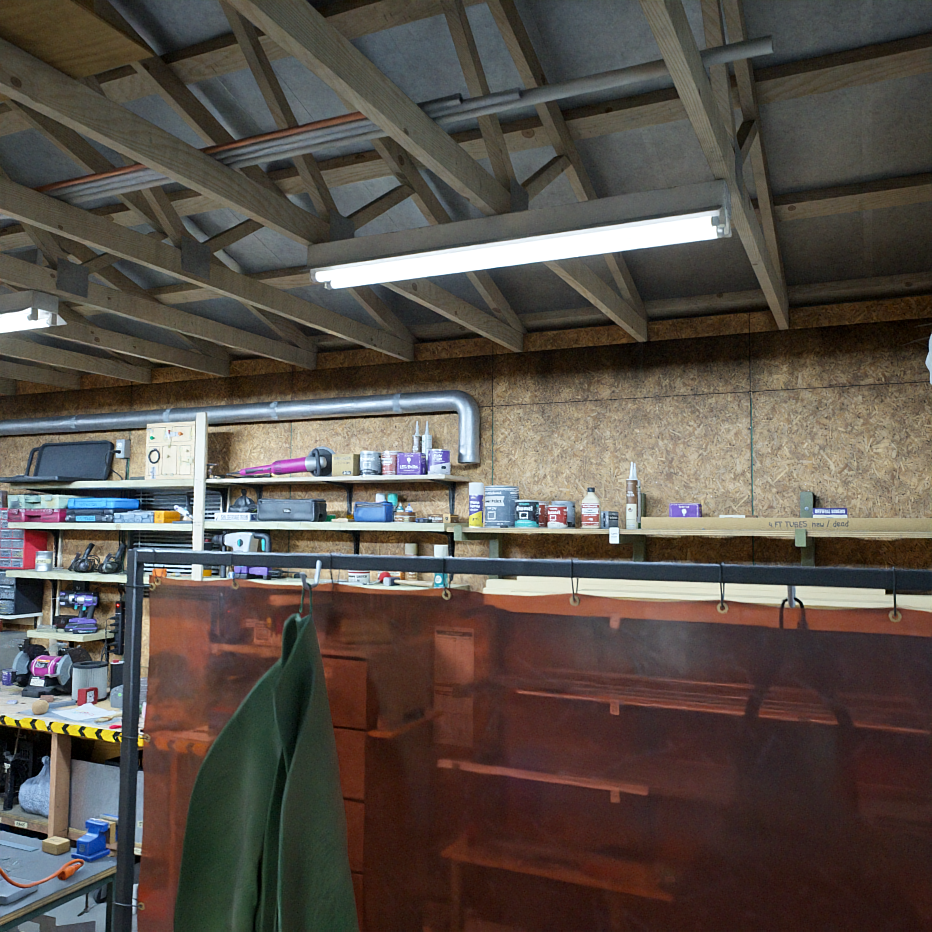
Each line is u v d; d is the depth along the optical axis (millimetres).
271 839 1335
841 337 3551
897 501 3421
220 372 4876
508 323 4009
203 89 3021
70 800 4327
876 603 3143
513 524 3884
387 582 4086
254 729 1385
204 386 5017
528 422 4125
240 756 1389
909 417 3423
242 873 1348
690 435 3790
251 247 3935
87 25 1607
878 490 3453
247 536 4468
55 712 4400
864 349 3510
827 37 2470
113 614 5208
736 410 3712
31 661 4956
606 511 3635
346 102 2805
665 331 3869
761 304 3721
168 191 3618
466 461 4112
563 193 3275
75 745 5150
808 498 3497
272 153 2178
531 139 2970
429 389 4371
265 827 1359
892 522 3103
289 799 1265
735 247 3438
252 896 1344
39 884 2325
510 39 2476
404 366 4443
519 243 2349
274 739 1386
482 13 2558
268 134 2068
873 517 3455
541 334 4126
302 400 4584
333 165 3267
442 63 2759
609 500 3928
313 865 1300
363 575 4198
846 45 2486
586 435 3996
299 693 1382
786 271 3540
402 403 4288
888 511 3433
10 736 4940
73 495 5128
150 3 2695
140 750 4746
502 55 2695
